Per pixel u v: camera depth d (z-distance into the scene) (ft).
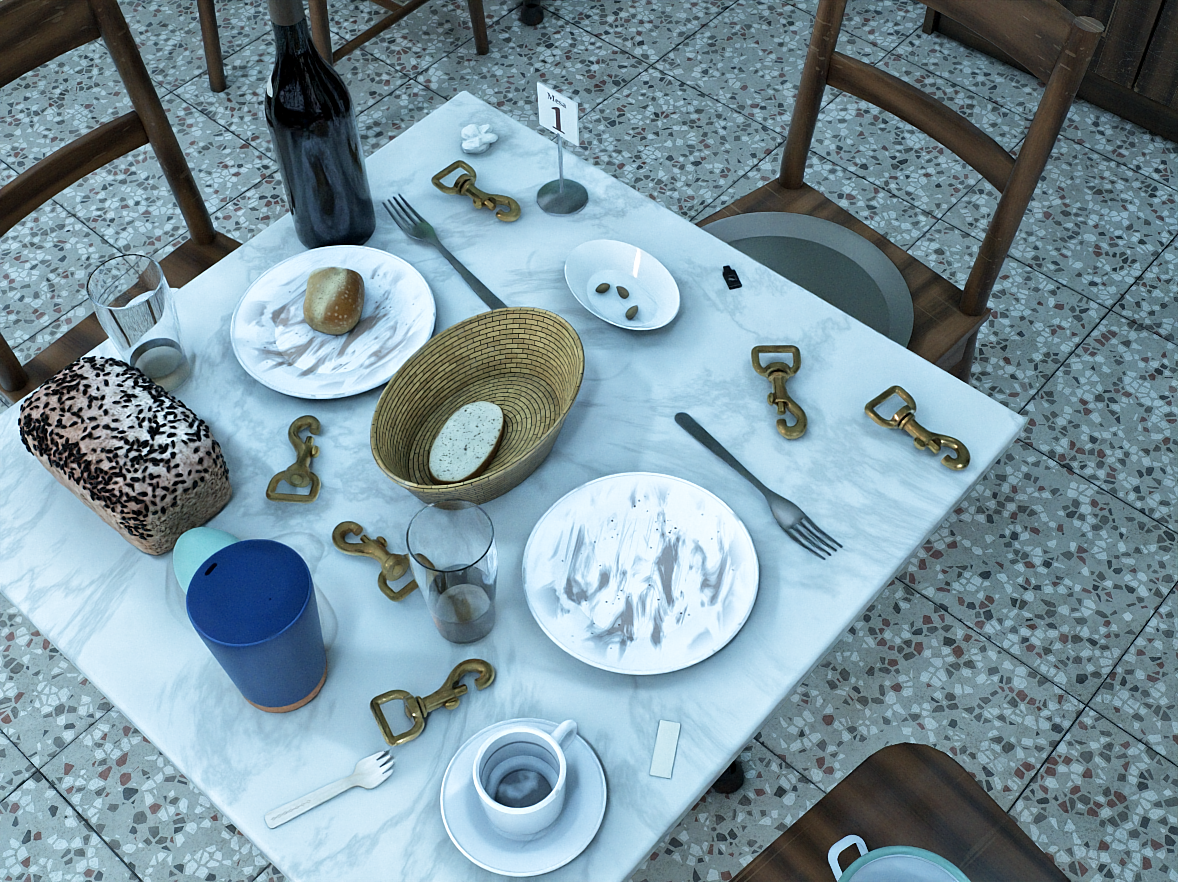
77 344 5.501
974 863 4.145
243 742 3.412
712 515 3.724
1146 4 7.666
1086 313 7.438
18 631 6.409
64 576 3.718
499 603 3.634
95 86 8.815
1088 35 4.559
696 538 3.714
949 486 3.826
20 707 6.172
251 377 4.127
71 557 3.755
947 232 7.834
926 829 4.212
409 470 3.884
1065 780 5.845
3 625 6.430
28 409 3.734
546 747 3.212
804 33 8.966
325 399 4.069
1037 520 6.642
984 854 4.161
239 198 8.149
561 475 3.881
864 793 4.286
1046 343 7.317
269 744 3.408
